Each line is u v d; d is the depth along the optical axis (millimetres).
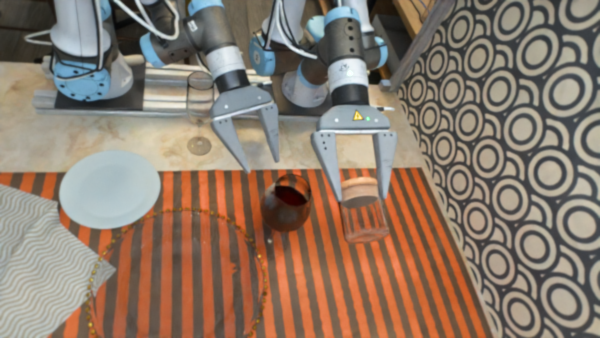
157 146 846
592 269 608
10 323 587
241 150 645
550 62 672
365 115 568
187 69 949
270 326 690
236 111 652
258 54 790
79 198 728
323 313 728
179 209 745
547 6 676
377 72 2434
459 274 854
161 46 622
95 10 532
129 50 2148
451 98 926
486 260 825
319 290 751
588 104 610
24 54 1950
